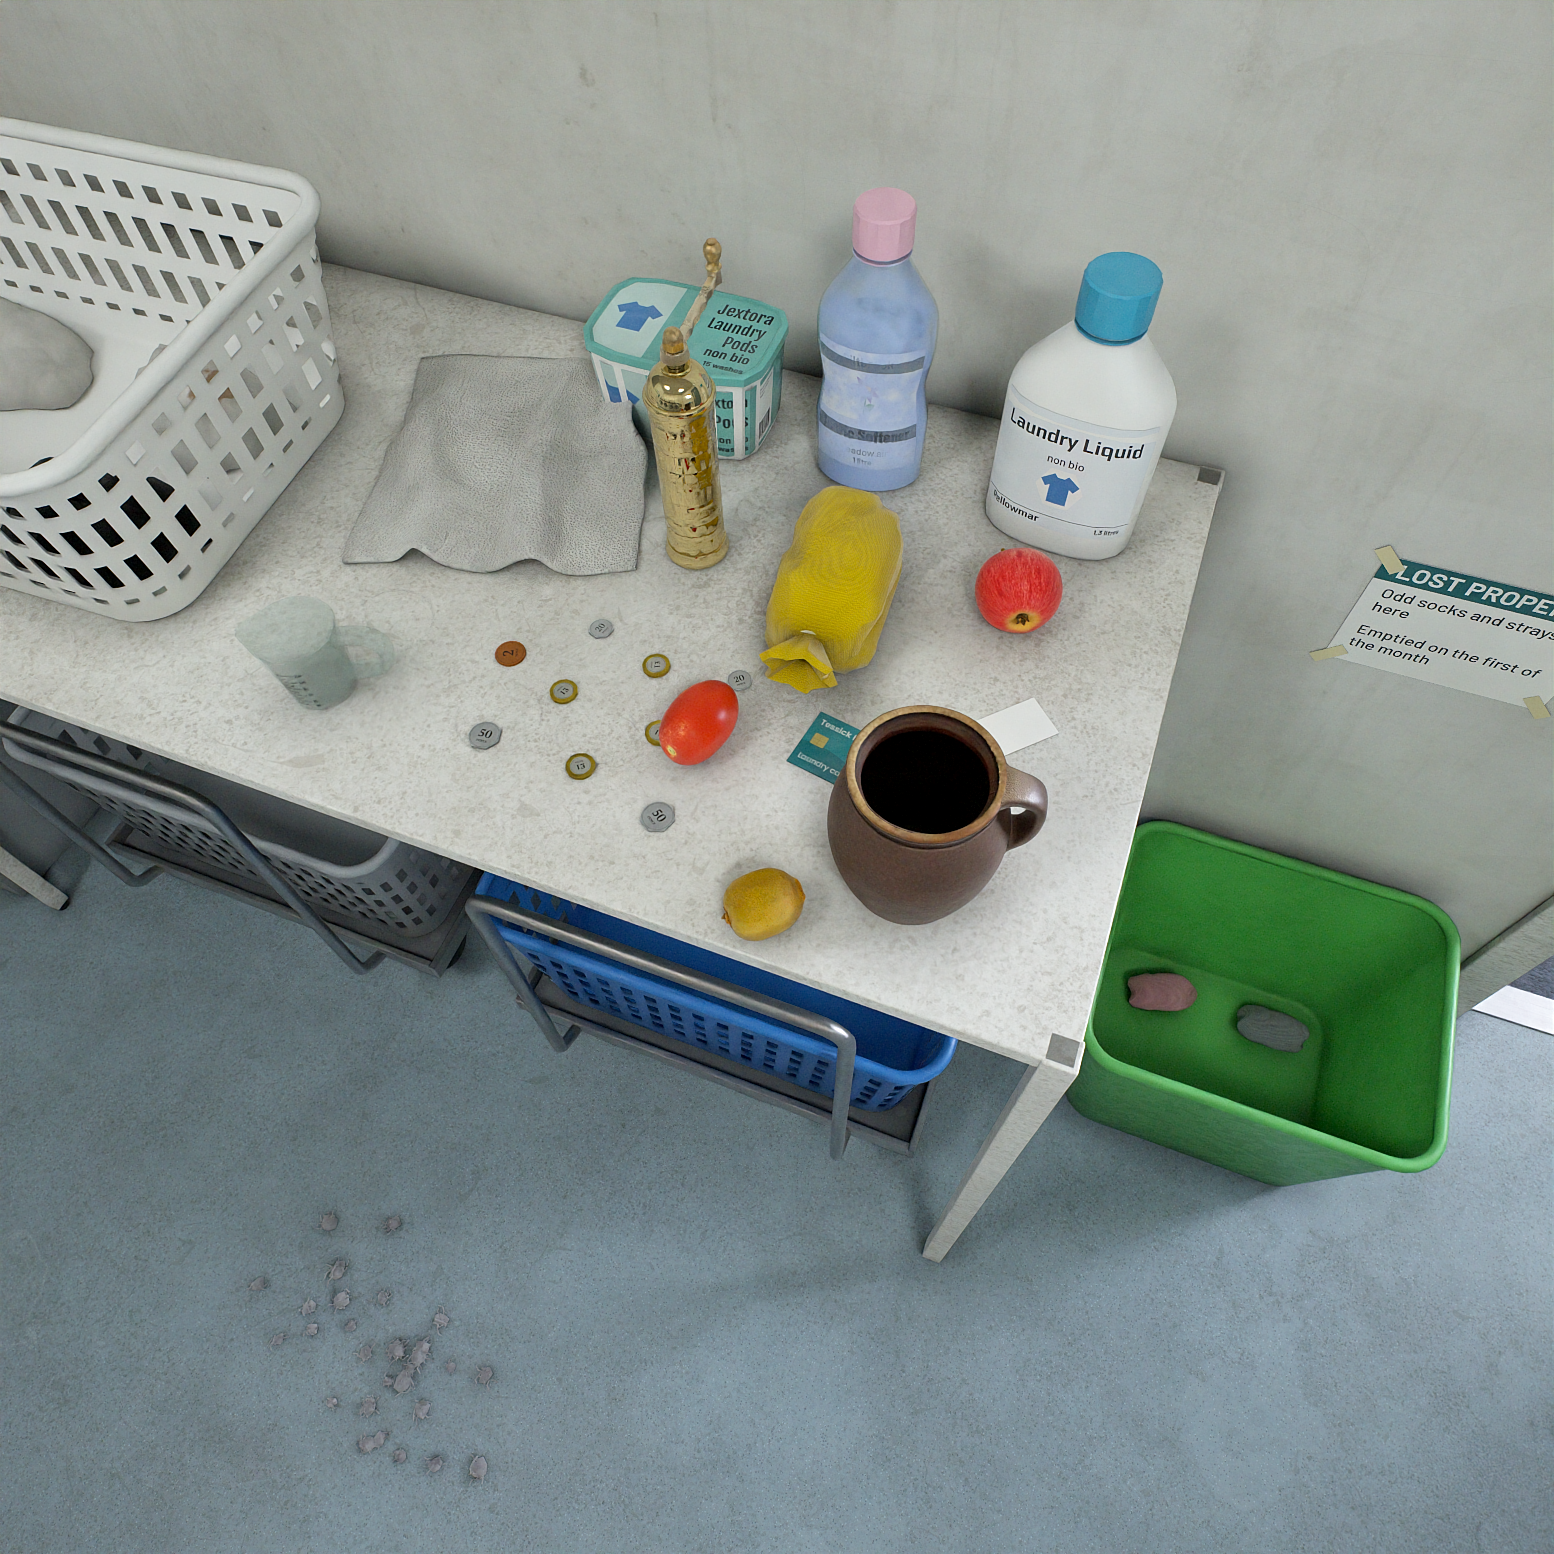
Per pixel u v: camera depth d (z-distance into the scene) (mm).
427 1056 1635
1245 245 838
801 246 978
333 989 1694
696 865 804
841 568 825
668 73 894
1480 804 1242
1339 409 918
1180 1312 1433
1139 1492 1332
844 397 920
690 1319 1442
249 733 875
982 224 901
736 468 1018
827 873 798
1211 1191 1509
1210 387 945
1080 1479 1340
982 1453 1357
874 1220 1501
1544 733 1123
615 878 800
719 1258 1480
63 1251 1505
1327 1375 1391
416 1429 1385
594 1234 1500
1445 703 1139
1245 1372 1395
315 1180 1546
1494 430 885
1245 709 1255
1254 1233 1480
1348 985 1549
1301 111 753
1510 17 672
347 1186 1541
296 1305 1463
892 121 859
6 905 1783
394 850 1356
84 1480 1365
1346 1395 1379
